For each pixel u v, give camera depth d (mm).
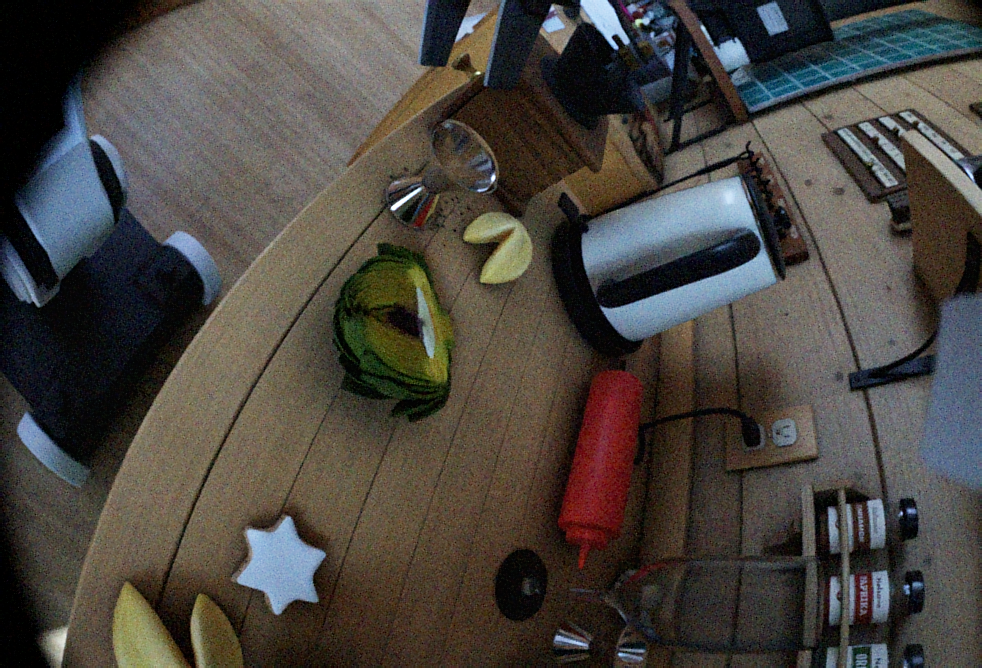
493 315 325
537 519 319
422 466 245
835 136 601
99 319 425
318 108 1063
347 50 1165
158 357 644
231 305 162
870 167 484
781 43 766
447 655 222
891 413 341
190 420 138
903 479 300
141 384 601
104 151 201
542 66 270
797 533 306
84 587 75
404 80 1417
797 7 650
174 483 126
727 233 323
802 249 520
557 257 405
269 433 172
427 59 192
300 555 162
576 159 318
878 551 284
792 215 570
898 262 412
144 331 511
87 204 198
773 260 321
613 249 380
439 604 229
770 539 356
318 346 202
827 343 440
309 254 204
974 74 395
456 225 309
